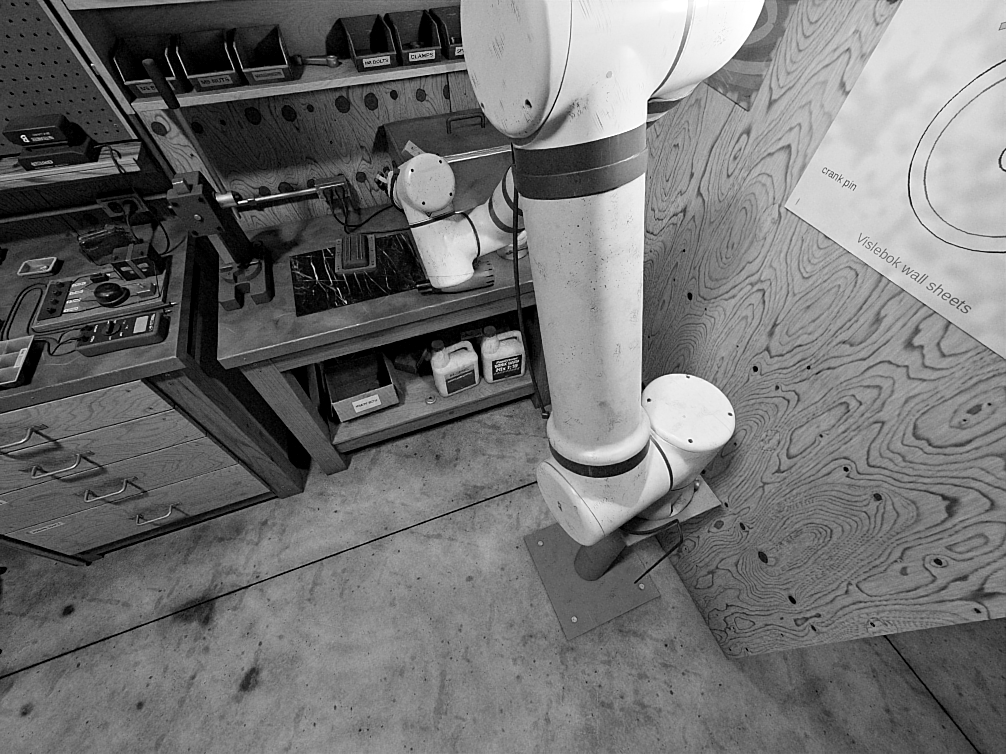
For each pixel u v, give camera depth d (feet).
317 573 5.280
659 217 3.646
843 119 2.150
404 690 4.591
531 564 5.323
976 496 2.087
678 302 3.725
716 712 4.479
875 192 2.107
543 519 5.652
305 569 5.308
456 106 4.738
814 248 2.465
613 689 4.588
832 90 2.165
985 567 2.144
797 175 2.441
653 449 2.287
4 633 4.960
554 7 1.000
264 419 5.294
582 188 1.299
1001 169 1.700
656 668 4.696
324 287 4.347
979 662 4.751
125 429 3.884
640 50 1.162
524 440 6.349
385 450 6.263
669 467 2.299
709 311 3.398
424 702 4.531
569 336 1.654
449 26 4.118
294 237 4.859
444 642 4.843
